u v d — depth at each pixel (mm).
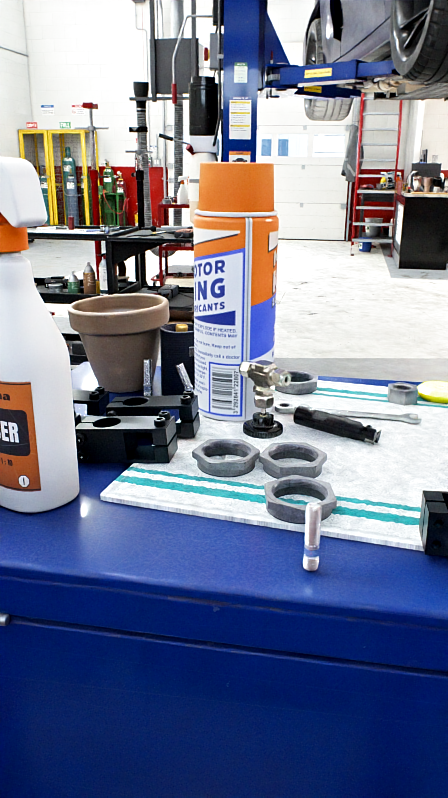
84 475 561
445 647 397
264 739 445
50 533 472
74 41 11033
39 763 493
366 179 10953
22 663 461
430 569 434
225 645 429
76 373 833
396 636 401
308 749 441
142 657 440
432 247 8159
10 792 510
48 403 475
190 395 630
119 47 10941
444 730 417
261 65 3662
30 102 11476
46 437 481
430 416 689
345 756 438
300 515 472
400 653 404
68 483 507
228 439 589
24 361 457
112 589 428
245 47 3554
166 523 487
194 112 3732
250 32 3530
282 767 451
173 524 485
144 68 10983
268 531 477
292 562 440
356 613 400
